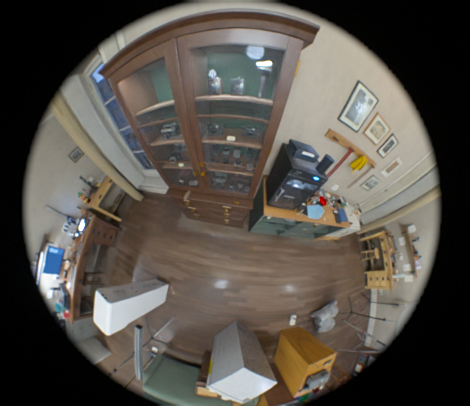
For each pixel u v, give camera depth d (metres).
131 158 1.339
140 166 1.559
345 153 0.593
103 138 0.655
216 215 1.370
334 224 0.870
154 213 1.749
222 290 1.220
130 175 1.395
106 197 1.407
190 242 1.546
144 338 0.570
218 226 1.706
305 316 0.928
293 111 0.499
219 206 1.110
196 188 1.000
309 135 0.618
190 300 1.102
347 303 0.857
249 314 1.035
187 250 1.480
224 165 0.691
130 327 0.604
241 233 1.665
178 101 0.315
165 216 1.735
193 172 0.758
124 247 1.341
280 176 0.676
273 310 1.052
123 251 1.300
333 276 1.225
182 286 1.197
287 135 0.688
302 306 1.034
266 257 1.480
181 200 1.133
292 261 1.438
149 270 1.237
